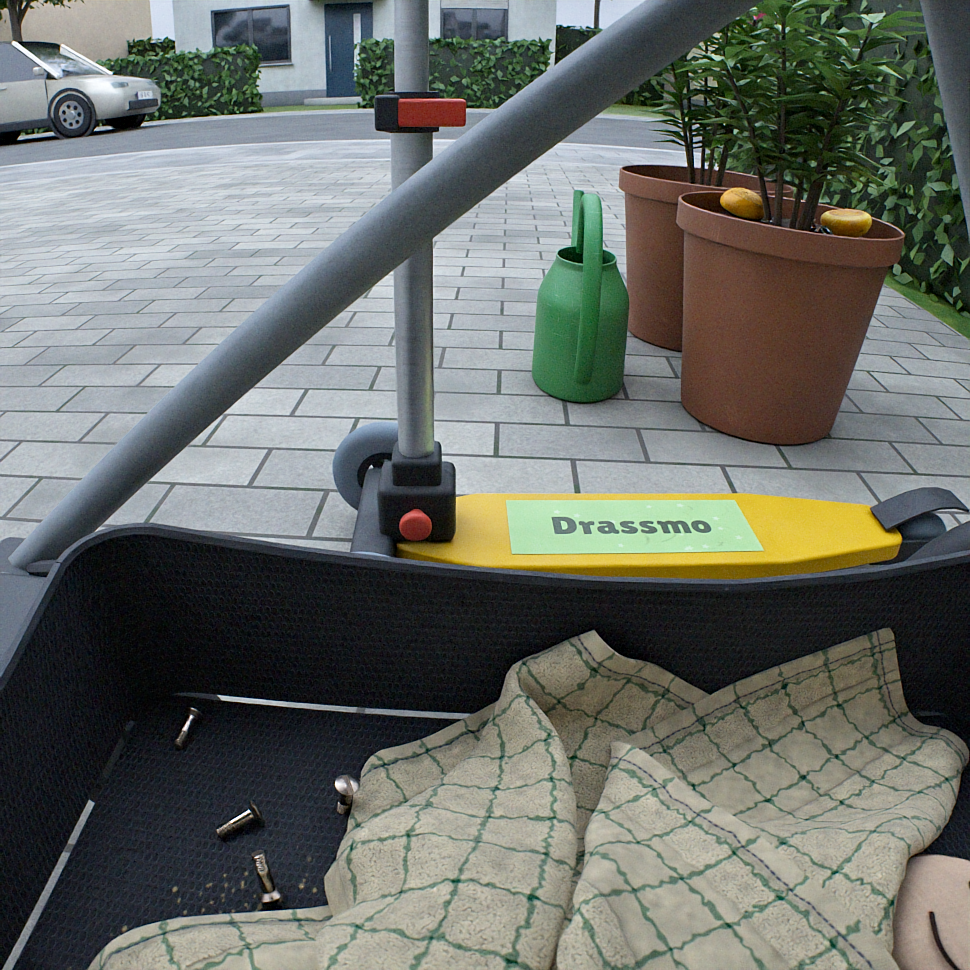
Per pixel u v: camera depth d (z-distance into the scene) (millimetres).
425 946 179
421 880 210
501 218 2419
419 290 562
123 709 319
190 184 3395
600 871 207
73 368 1223
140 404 1084
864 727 316
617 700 318
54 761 263
